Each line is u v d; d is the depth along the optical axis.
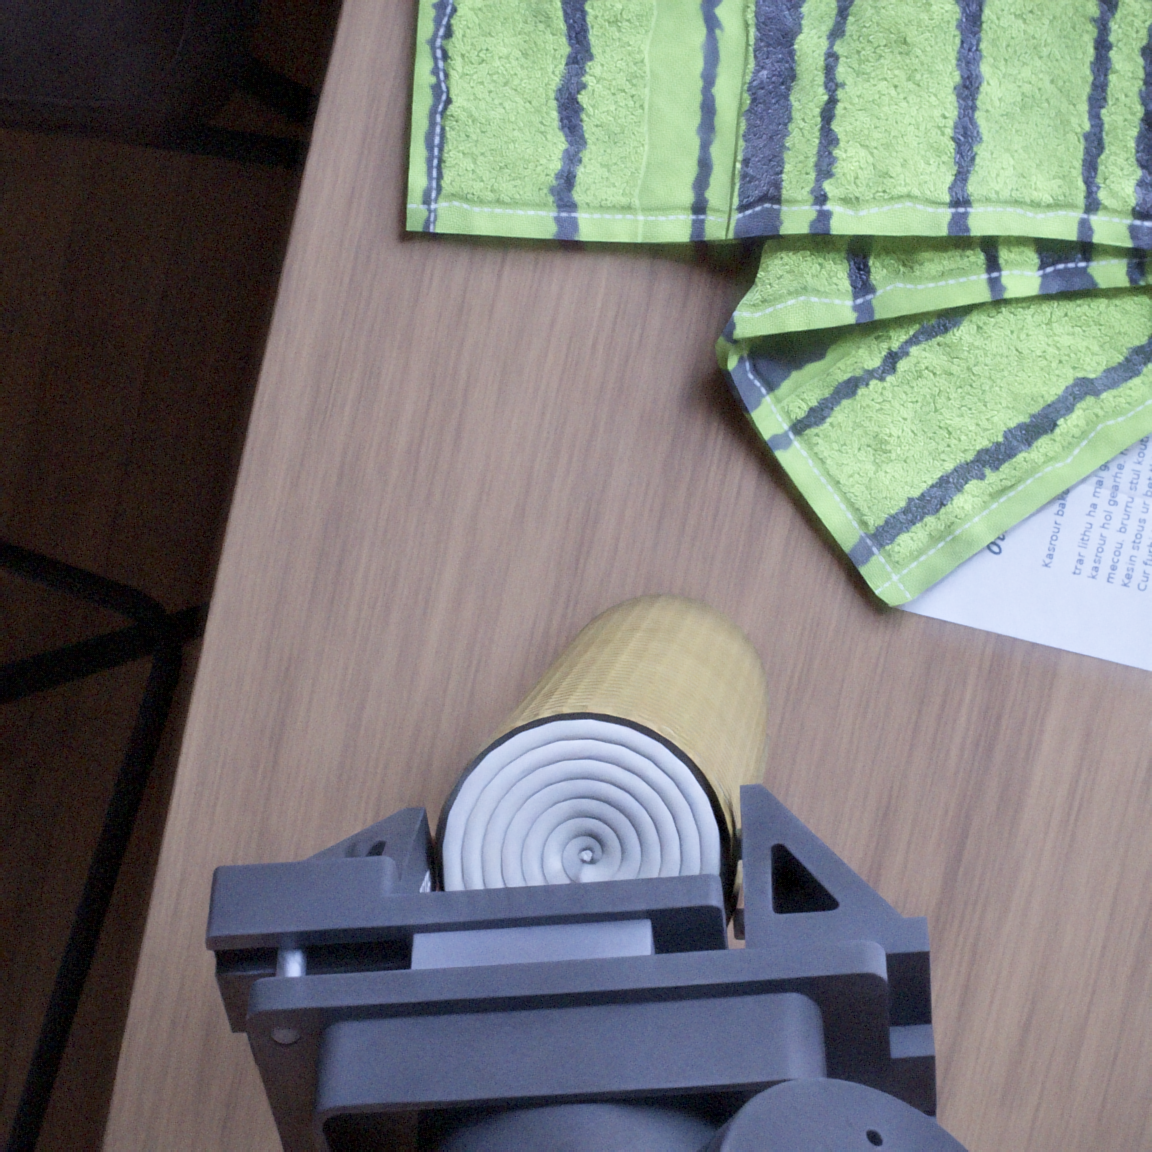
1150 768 0.774
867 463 0.770
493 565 0.784
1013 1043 0.783
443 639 0.787
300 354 0.784
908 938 0.524
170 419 1.870
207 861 0.797
